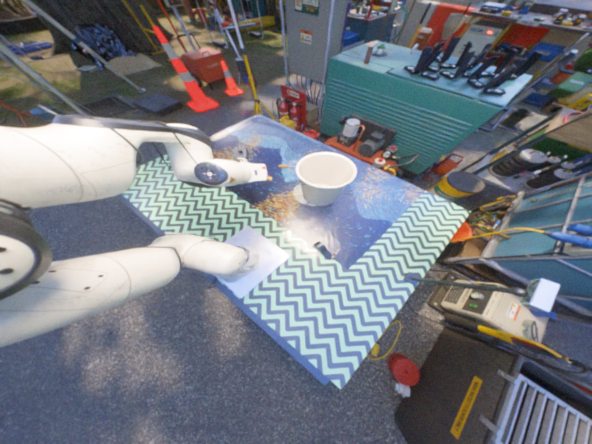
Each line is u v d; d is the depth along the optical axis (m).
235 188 0.935
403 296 0.685
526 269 0.951
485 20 2.604
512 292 0.363
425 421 0.865
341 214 0.867
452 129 1.151
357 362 0.580
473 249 1.395
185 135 0.327
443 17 2.958
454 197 1.464
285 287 0.693
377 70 1.140
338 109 1.537
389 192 0.942
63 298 0.167
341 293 0.686
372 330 0.626
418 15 3.097
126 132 0.232
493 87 1.022
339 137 1.400
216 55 2.452
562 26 2.108
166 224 0.821
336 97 1.452
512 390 0.726
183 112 2.448
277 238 0.797
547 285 0.327
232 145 1.107
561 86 1.692
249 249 0.701
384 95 1.223
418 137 1.329
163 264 0.271
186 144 0.341
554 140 1.955
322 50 1.518
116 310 1.229
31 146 0.153
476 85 0.999
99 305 0.195
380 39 2.764
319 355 0.588
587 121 0.945
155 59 3.299
